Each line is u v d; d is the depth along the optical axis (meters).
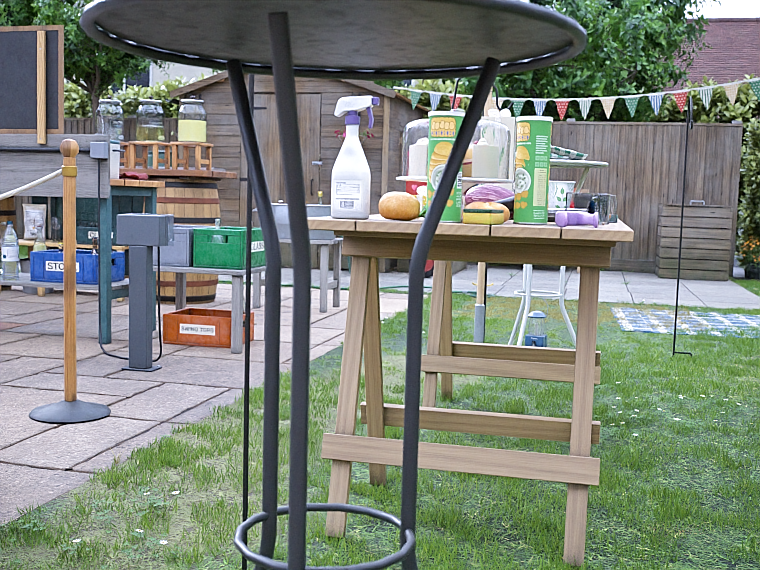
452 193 1.912
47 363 4.127
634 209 10.800
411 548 1.153
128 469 2.535
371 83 9.412
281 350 4.665
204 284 6.493
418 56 1.262
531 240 2.051
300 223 1.008
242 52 1.271
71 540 2.041
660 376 4.219
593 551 2.070
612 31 13.367
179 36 1.154
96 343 4.706
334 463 2.128
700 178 10.586
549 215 2.289
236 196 9.972
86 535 2.074
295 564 1.065
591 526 2.193
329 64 1.363
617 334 5.581
